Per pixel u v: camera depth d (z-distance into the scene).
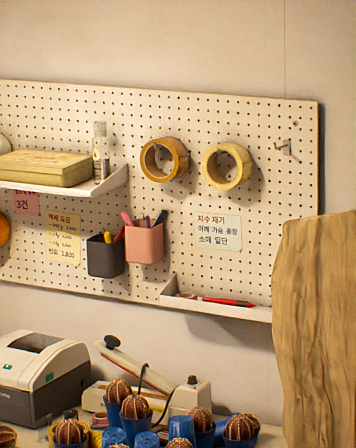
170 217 3.117
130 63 3.085
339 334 2.547
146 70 3.069
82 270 3.280
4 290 3.444
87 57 3.138
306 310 2.573
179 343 3.221
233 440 2.829
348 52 2.818
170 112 3.044
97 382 3.257
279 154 2.937
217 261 3.086
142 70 3.074
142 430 2.967
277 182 2.958
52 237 3.298
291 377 2.617
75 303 3.342
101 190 3.044
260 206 2.994
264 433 3.084
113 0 3.063
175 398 3.095
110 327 3.309
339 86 2.848
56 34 3.163
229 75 2.969
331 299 2.535
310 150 2.898
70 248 3.280
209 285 3.113
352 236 2.477
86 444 2.990
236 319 3.125
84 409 3.221
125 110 3.101
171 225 3.121
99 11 3.089
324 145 2.901
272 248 3.007
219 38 2.957
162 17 3.013
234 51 2.948
